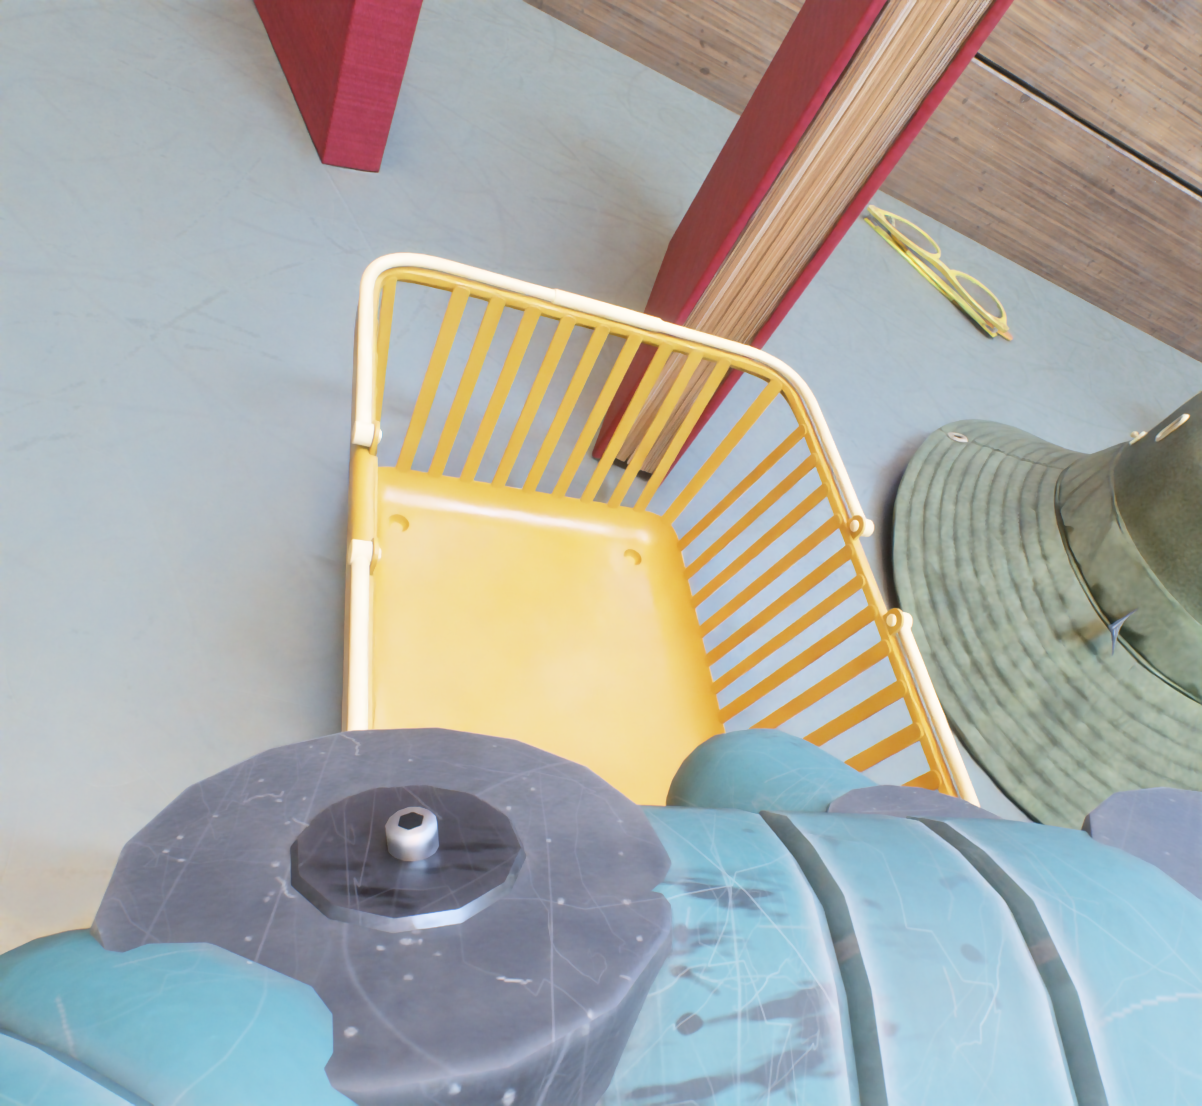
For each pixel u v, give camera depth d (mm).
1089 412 588
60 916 175
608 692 266
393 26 331
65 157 302
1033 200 706
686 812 53
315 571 249
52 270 271
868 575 232
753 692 257
